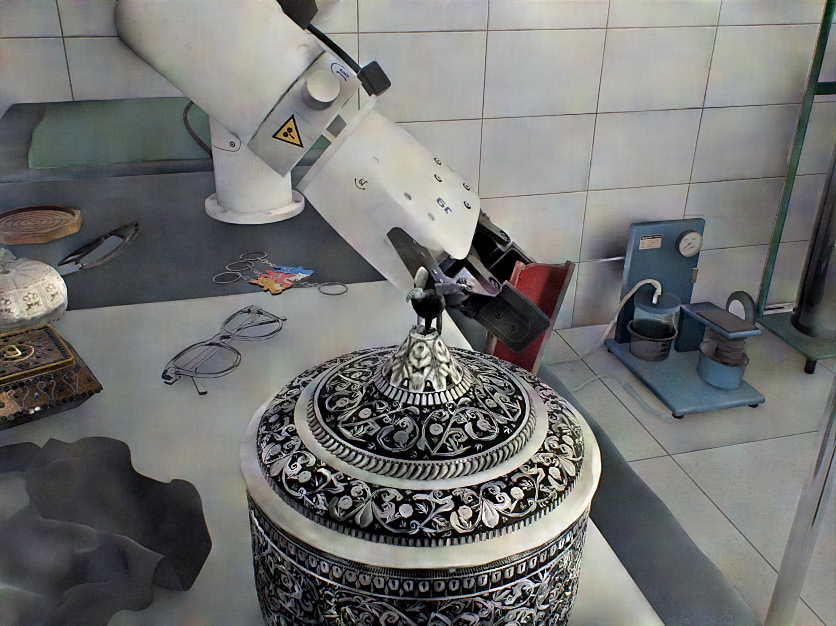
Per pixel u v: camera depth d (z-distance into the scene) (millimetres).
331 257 924
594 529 527
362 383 401
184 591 473
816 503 827
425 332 386
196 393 662
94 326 760
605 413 1922
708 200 2247
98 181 1162
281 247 948
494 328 516
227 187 1009
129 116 1486
